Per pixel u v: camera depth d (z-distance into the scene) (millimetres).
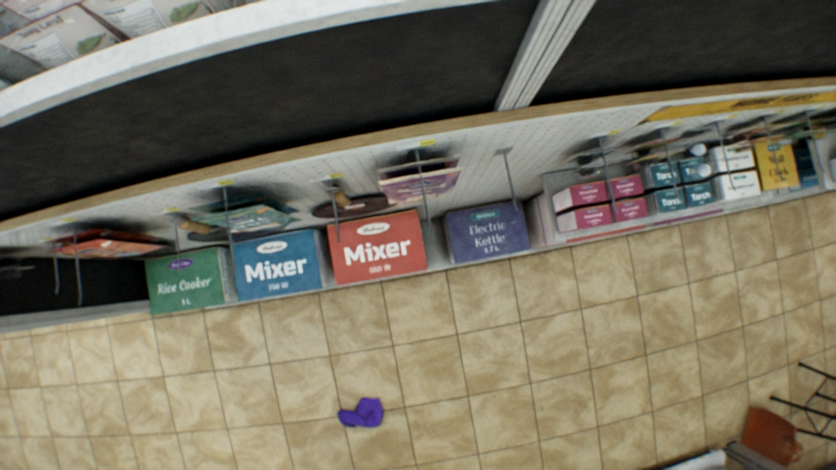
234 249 1518
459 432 2147
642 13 465
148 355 2167
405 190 857
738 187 1131
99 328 2175
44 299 1055
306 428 2146
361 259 1516
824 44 590
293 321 2183
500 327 2183
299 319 2184
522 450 2139
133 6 452
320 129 701
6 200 644
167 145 614
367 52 476
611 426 2147
